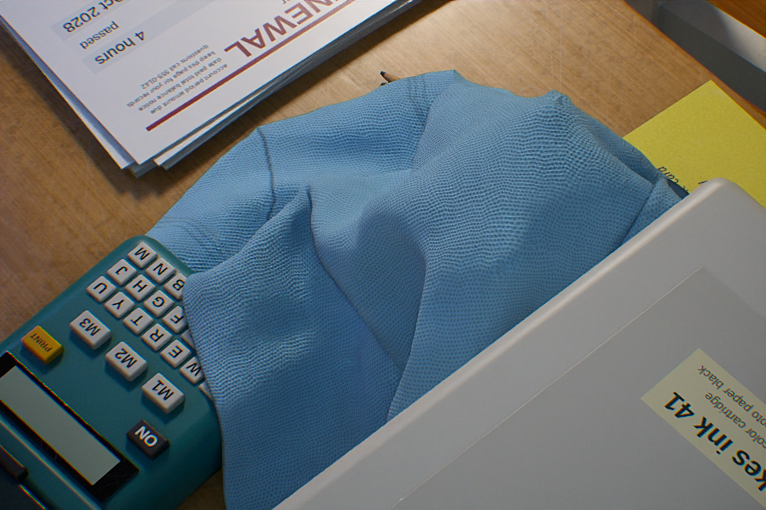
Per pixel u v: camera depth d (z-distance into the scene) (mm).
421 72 1067
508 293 824
